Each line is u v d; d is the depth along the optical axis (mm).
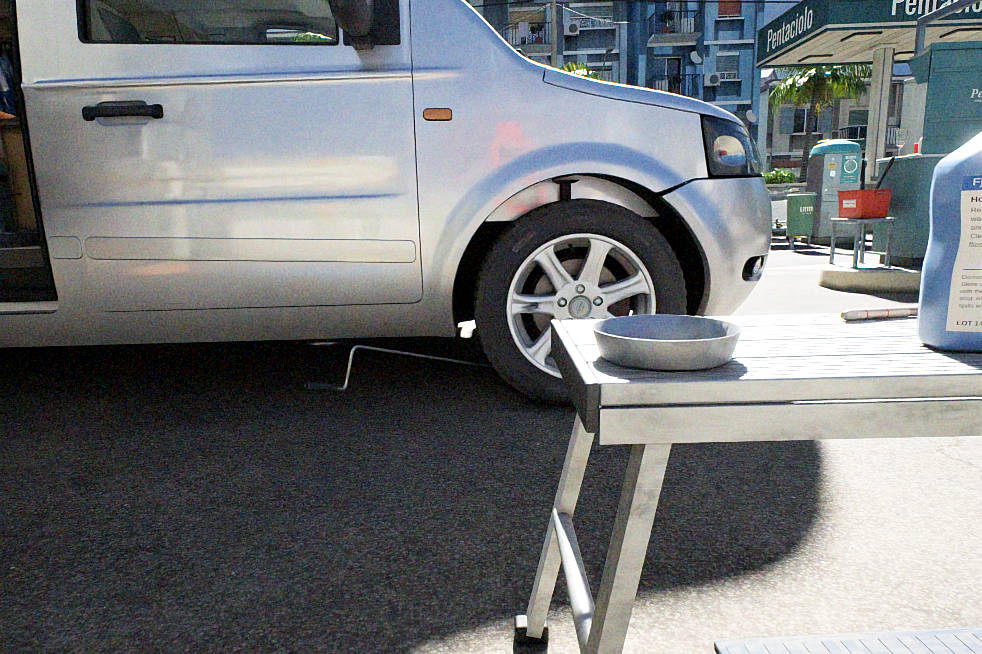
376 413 2058
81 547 1264
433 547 1222
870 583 1064
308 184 1891
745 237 1987
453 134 1855
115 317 1999
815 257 7235
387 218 1902
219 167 1879
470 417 1988
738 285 2031
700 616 993
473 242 2273
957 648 887
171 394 2360
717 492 1417
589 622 641
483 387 2322
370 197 1892
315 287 1955
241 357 2953
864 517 1285
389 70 1826
